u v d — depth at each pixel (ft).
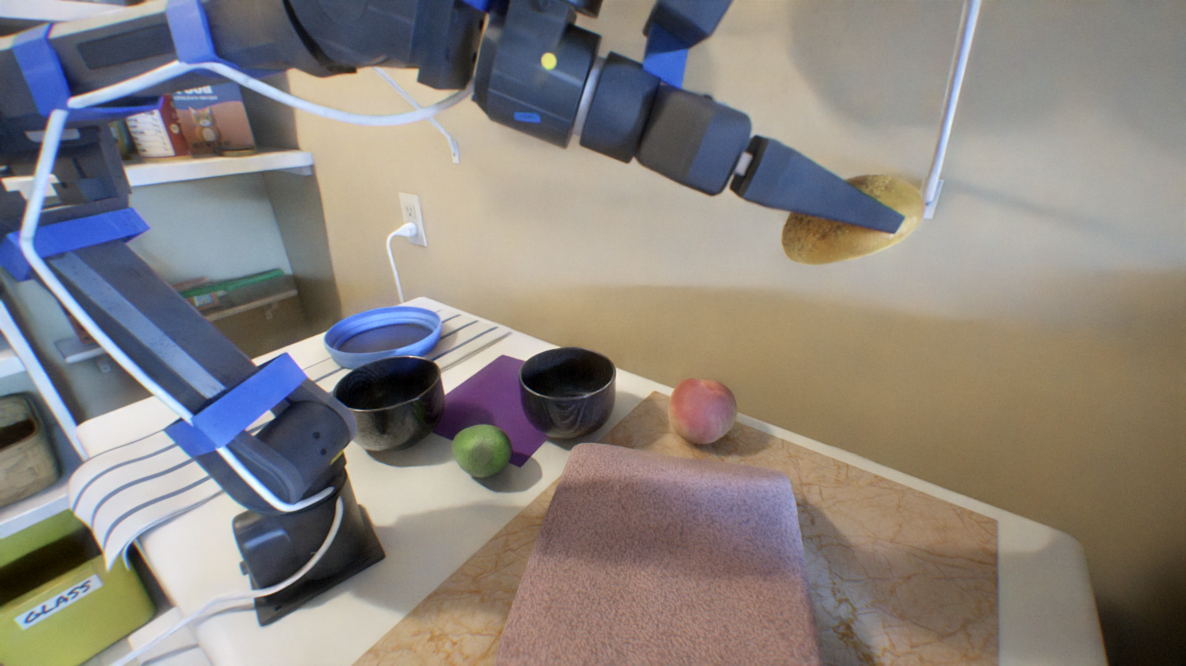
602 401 1.835
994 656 1.201
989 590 1.357
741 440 1.940
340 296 4.774
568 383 2.167
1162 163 1.321
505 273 3.144
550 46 0.748
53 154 0.899
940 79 1.530
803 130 1.813
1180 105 1.266
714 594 1.162
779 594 1.152
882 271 1.826
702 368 2.484
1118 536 1.687
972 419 1.827
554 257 2.827
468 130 2.870
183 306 1.191
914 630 1.259
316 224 4.515
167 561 1.473
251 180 4.781
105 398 4.305
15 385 3.847
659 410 2.124
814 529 1.548
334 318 5.059
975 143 1.536
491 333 2.786
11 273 1.044
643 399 2.206
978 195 1.578
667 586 1.182
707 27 0.630
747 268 2.143
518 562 1.450
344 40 0.744
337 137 3.755
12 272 1.039
